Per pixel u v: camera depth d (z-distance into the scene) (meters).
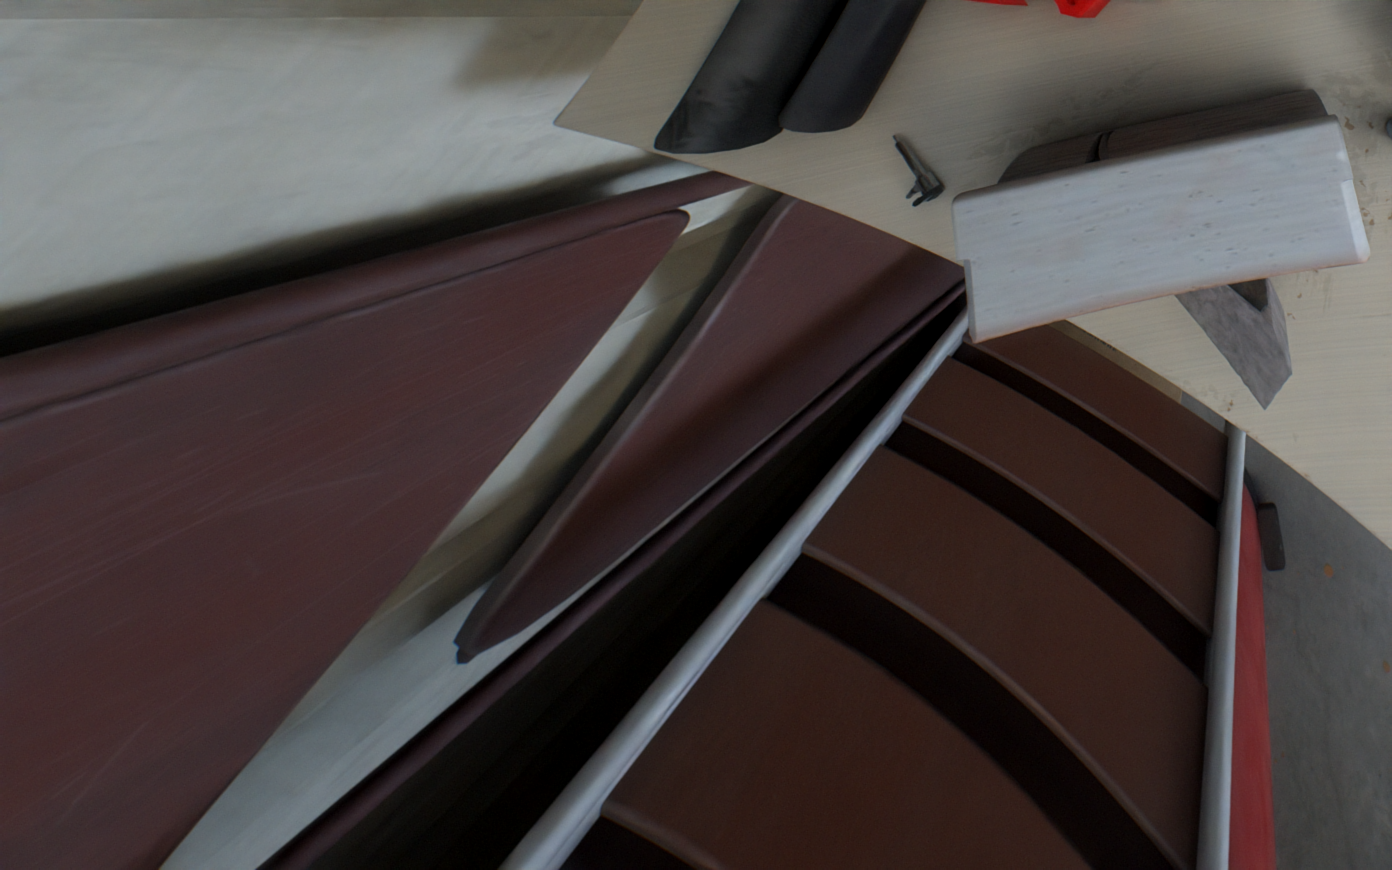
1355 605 0.950
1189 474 0.487
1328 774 0.952
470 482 0.325
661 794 0.339
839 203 0.243
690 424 0.434
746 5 0.214
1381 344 0.215
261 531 0.279
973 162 0.237
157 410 0.240
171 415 0.242
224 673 0.301
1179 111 0.227
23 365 0.223
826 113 0.218
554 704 0.610
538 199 0.312
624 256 0.312
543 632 0.434
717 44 0.216
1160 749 0.384
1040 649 0.390
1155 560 0.437
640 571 0.463
